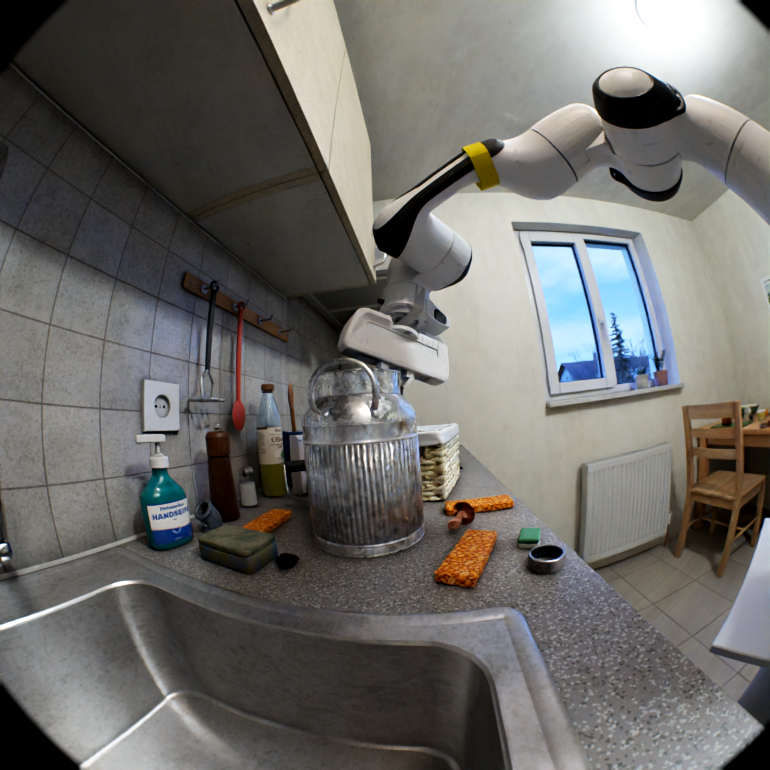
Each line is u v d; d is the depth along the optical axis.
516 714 0.074
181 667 0.150
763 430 0.665
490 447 1.412
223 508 0.413
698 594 0.600
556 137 0.263
